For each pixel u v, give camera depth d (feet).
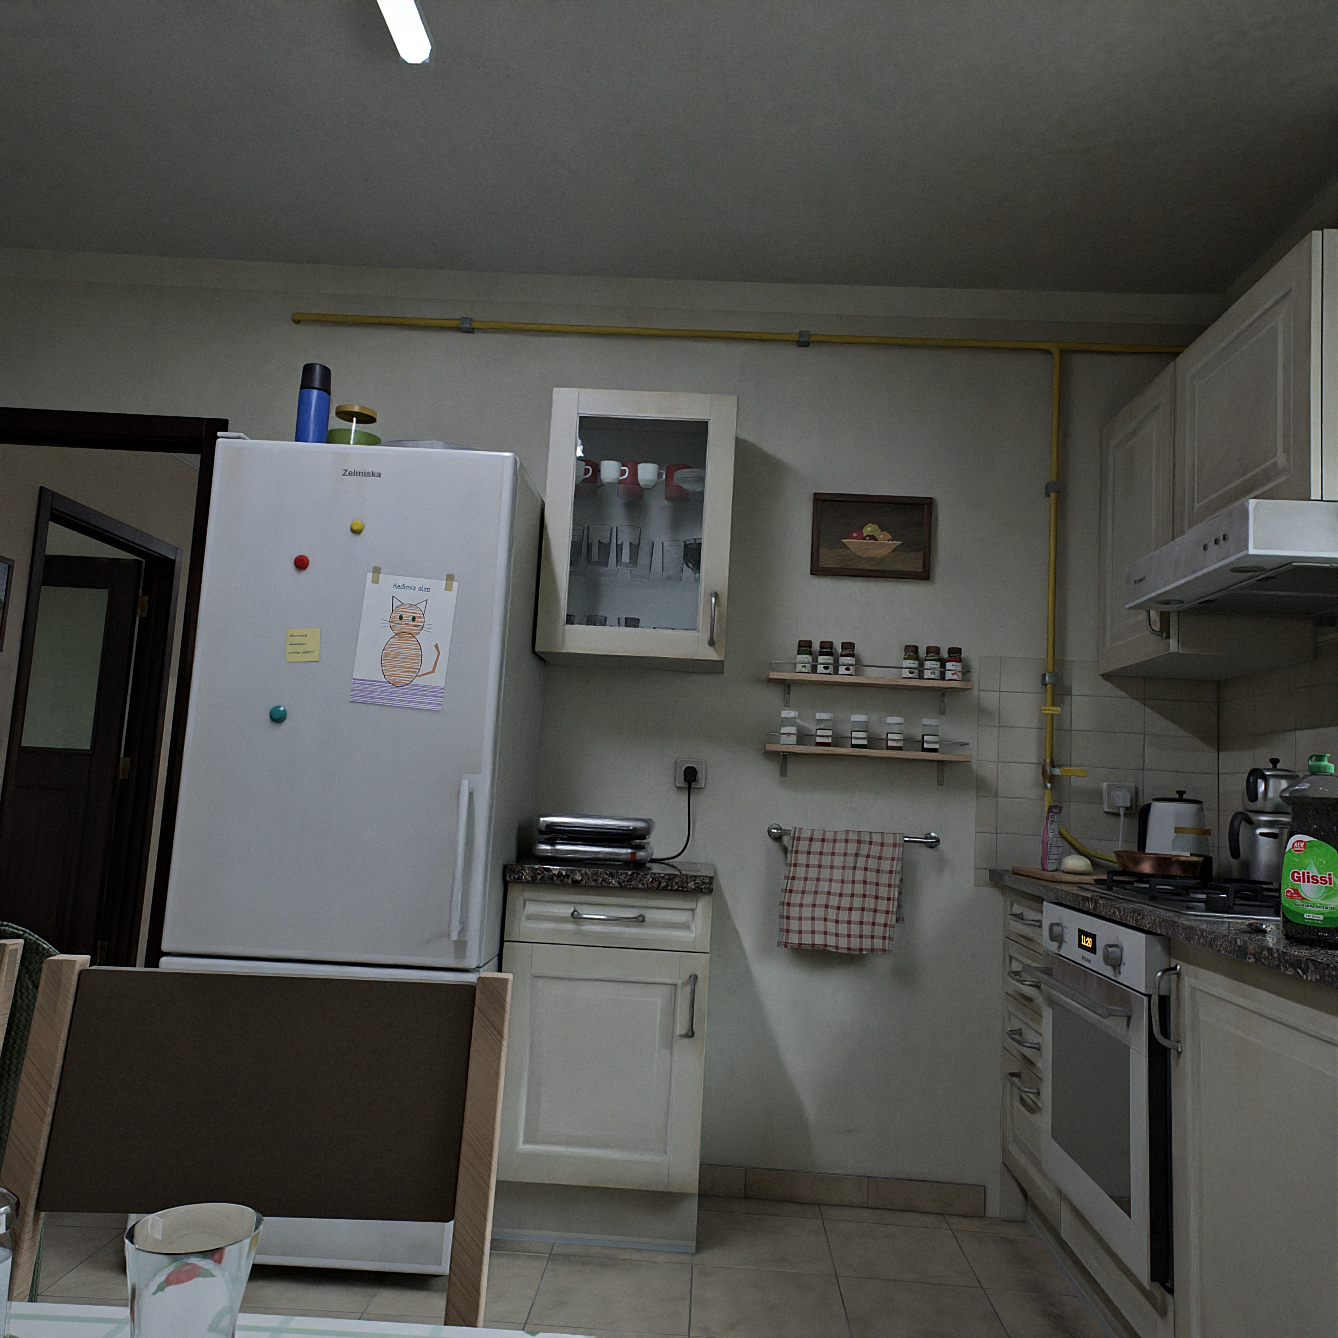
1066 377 10.515
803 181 8.965
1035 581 10.300
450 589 8.172
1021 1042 8.786
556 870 8.610
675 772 10.210
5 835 13.456
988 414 10.500
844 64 7.549
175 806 10.293
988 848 10.035
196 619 10.493
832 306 10.677
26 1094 3.093
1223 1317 5.594
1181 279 10.281
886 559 10.314
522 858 9.527
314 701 8.115
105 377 10.842
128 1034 3.156
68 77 8.249
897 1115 9.795
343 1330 2.137
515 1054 8.556
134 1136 3.098
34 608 13.765
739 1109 9.846
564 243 10.189
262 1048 3.161
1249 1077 5.407
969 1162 9.730
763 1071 9.876
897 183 8.926
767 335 10.515
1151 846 9.208
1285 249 9.385
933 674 10.027
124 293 10.935
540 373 10.700
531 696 9.552
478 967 8.088
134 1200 3.063
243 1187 3.080
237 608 8.216
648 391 9.614
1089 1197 7.106
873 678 9.880
